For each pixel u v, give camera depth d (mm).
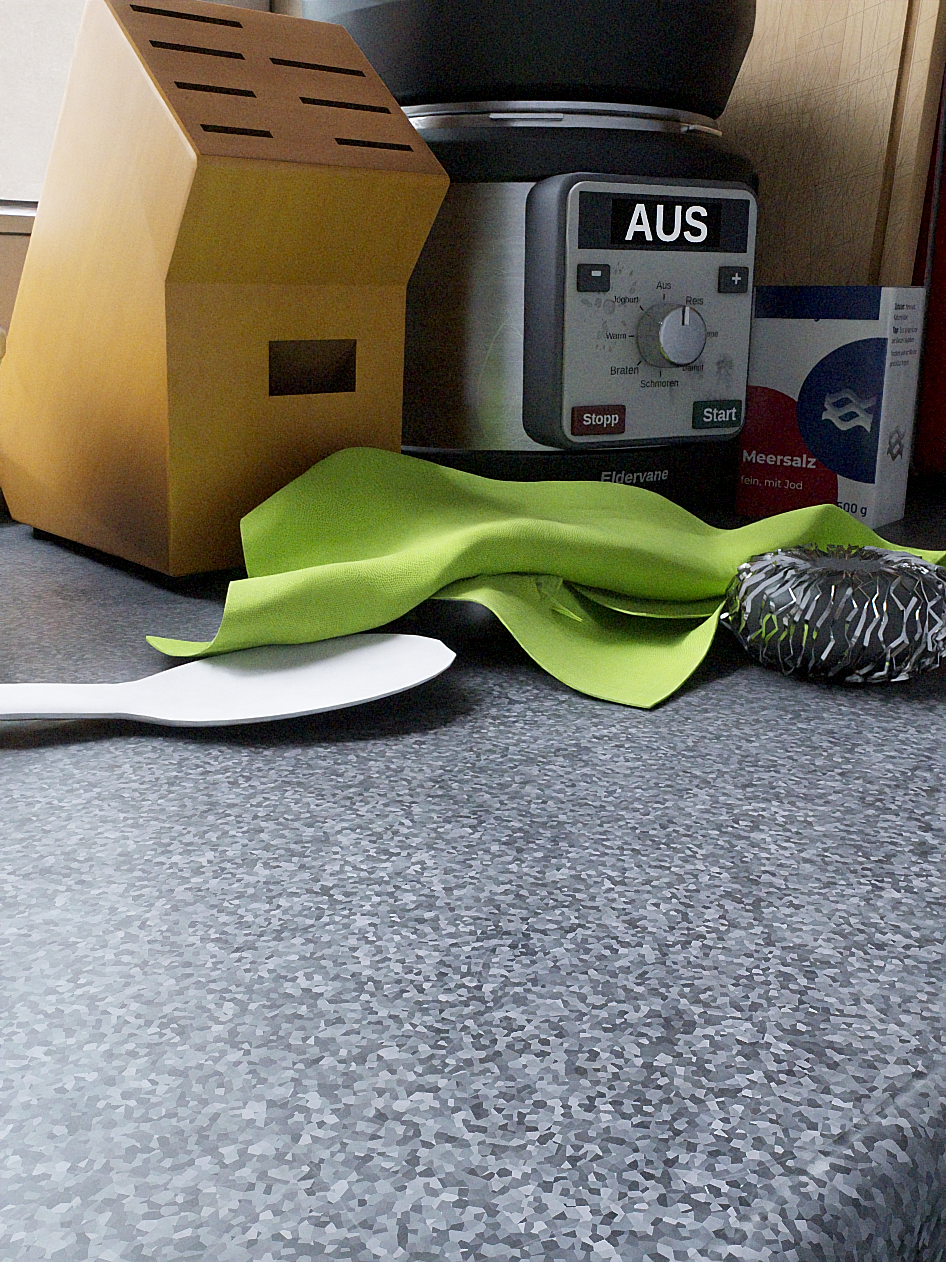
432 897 244
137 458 489
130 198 457
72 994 209
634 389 570
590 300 548
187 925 232
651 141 554
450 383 582
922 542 601
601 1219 159
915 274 694
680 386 582
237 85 455
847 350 619
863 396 619
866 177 676
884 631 368
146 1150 171
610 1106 181
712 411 590
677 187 555
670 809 286
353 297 503
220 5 483
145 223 452
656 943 227
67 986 212
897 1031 200
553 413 557
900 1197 168
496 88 555
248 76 462
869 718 349
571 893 245
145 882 249
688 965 219
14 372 570
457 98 565
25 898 242
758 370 651
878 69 668
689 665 382
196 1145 172
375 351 518
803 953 223
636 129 569
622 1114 179
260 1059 192
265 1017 203
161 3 464
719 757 318
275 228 457
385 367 523
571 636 400
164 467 473
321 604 378
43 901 241
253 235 454
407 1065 190
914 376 642
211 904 240
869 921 235
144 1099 182
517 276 563
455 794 294
